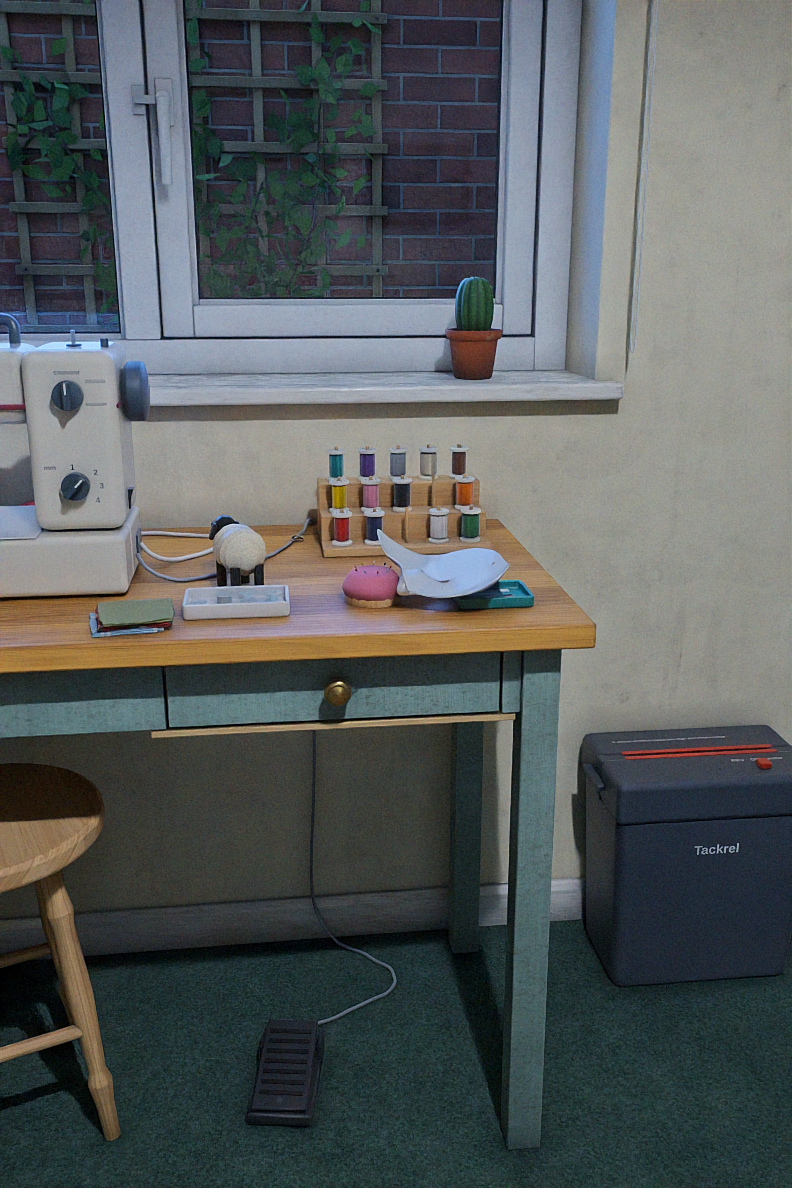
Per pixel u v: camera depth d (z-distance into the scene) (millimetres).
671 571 1777
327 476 1662
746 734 1801
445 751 1819
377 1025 1661
